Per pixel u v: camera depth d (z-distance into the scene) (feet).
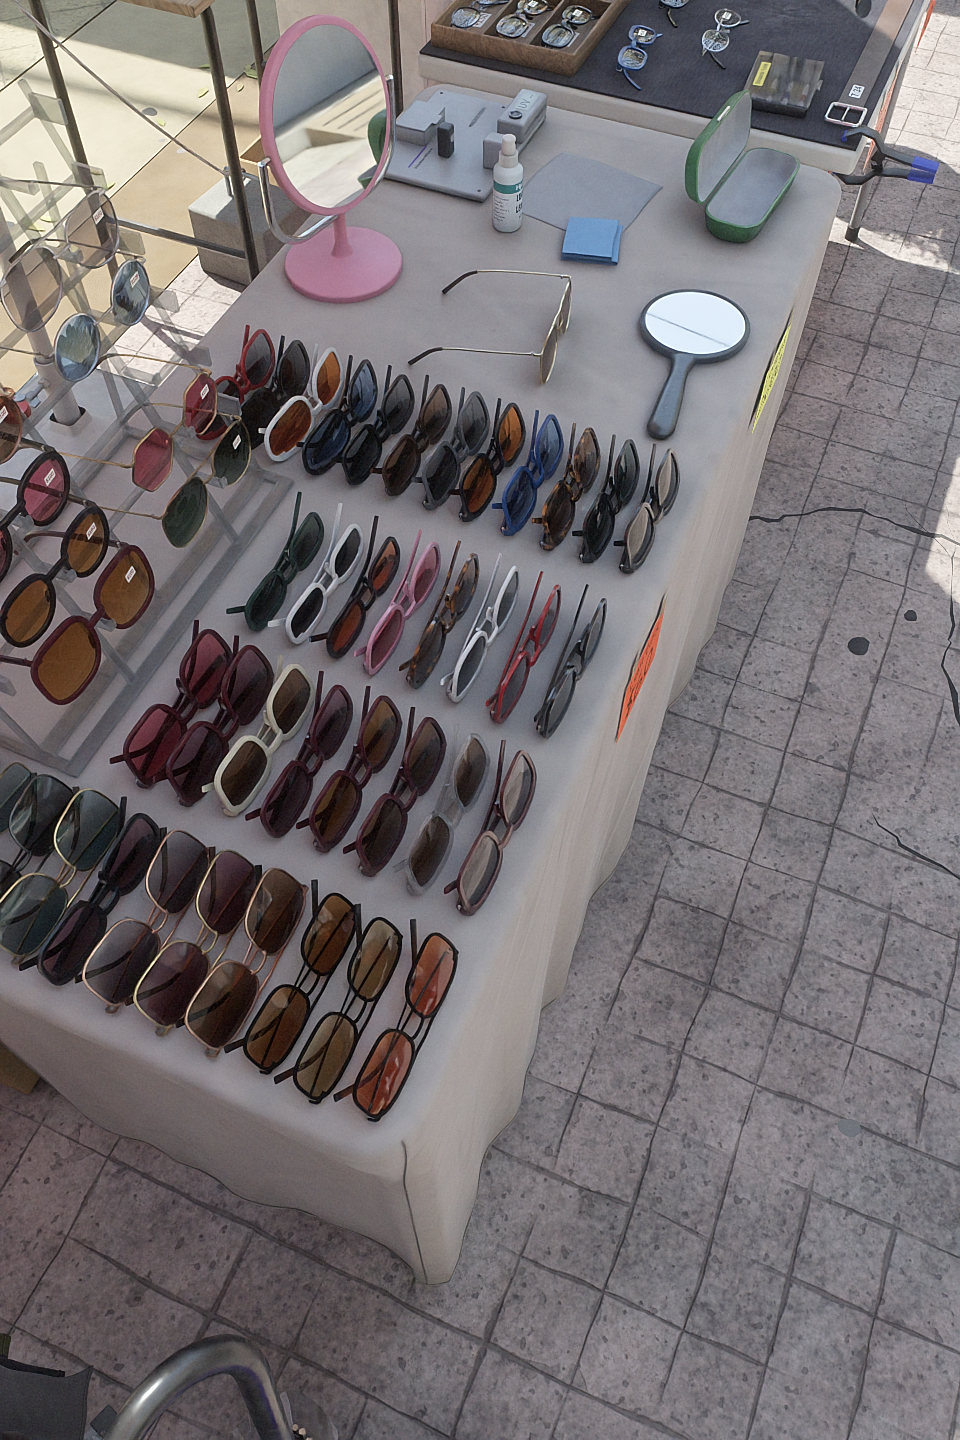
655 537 3.440
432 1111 2.574
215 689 3.100
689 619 4.711
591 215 4.356
